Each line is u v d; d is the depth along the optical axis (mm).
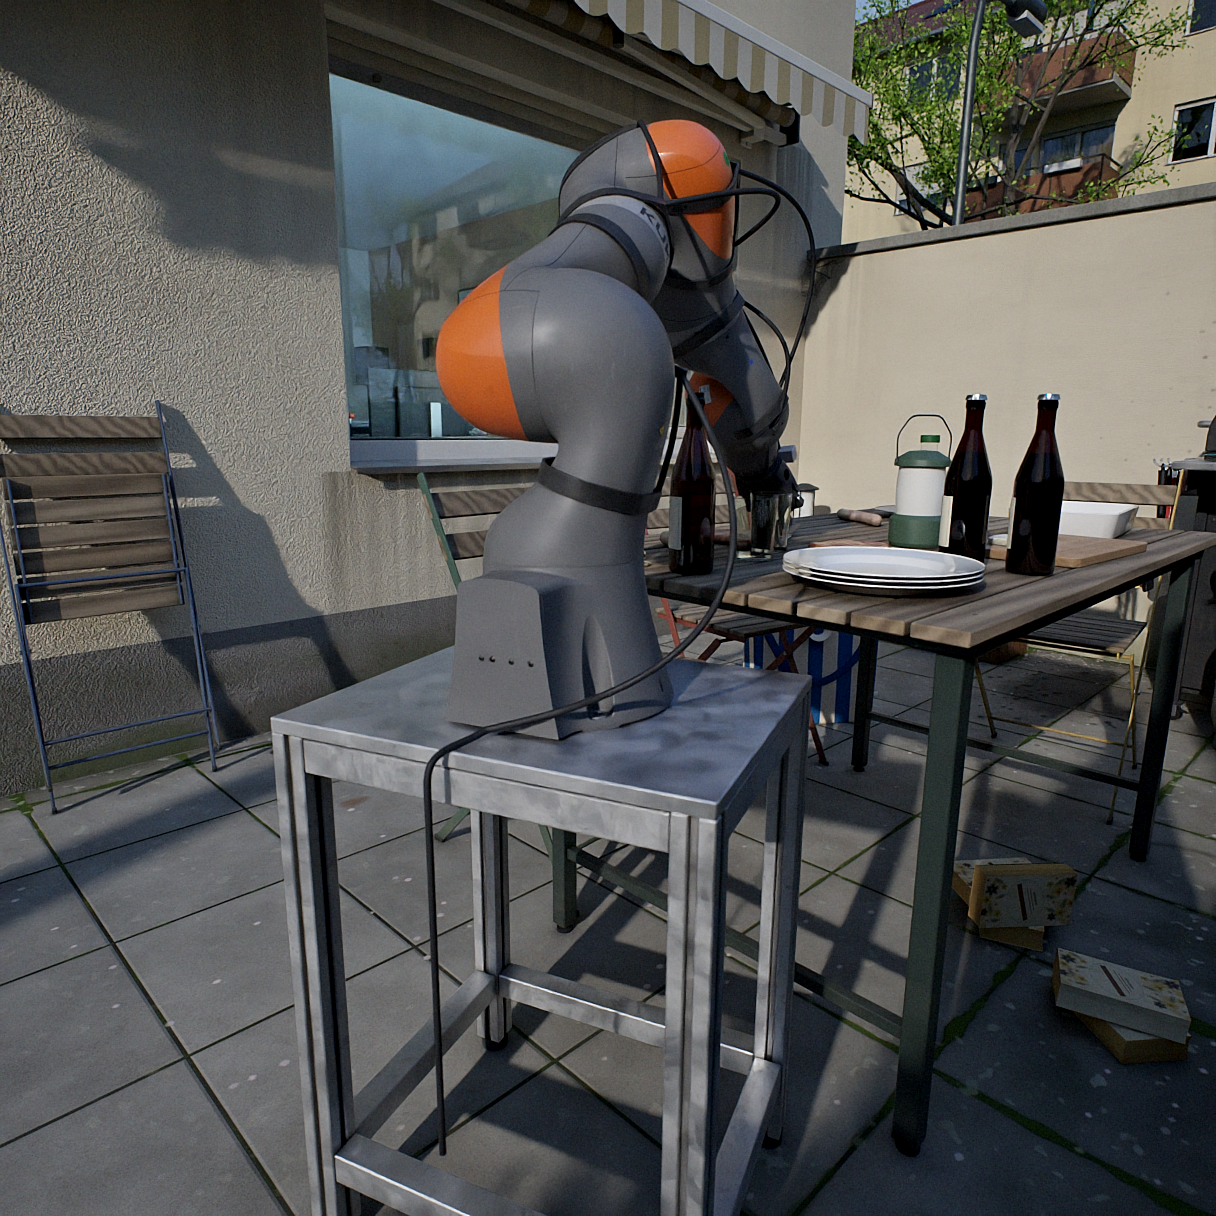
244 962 1504
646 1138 1136
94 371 2159
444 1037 1139
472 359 794
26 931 1591
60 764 2078
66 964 1494
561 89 3040
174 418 2309
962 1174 1084
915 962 1057
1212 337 3135
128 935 1581
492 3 2792
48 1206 1031
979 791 2244
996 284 3649
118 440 2222
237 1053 1285
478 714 814
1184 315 3187
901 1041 1089
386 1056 1281
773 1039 1082
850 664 2723
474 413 832
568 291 774
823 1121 1166
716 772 719
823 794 2218
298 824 861
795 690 949
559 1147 1121
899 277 3951
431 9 2646
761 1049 1092
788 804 1011
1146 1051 1276
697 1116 725
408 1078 1069
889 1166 1095
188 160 2235
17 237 2006
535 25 2835
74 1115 1167
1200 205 3104
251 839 1953
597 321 766
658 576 1195
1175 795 2228
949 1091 1221
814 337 4313
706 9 2777
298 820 859
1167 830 2031
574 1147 1121
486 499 1881
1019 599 1048
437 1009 790
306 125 2434
